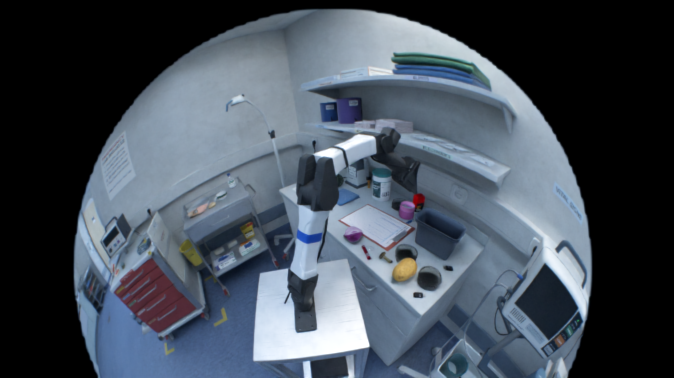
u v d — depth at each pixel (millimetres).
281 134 1670
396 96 727
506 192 558
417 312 622
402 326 784
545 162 289
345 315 634
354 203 1092
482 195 637
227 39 485
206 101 1001
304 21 502
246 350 1470
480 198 653
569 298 162
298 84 1251
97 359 950
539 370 282
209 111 1094
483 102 387
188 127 1070
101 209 750
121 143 582
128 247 1133
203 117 1099
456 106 516
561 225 334
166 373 1257
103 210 782
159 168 1115
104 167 530
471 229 814
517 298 328
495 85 256
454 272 707
